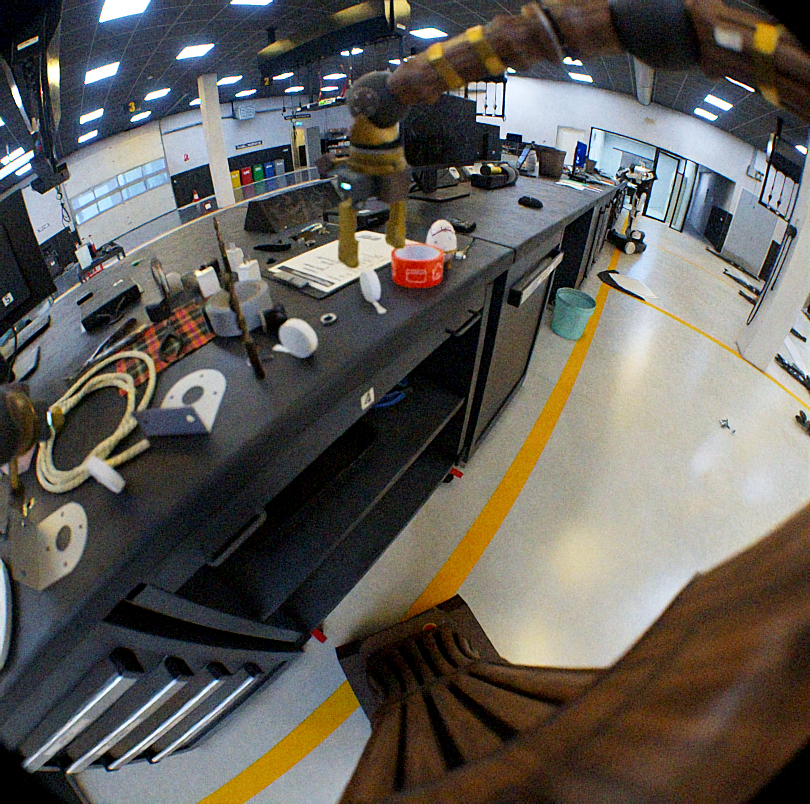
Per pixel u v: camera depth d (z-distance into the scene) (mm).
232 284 292
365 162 296
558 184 1874
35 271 394
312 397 369
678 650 61
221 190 6240
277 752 567
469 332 852
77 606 159
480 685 253
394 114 248
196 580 432
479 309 758
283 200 850
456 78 197
